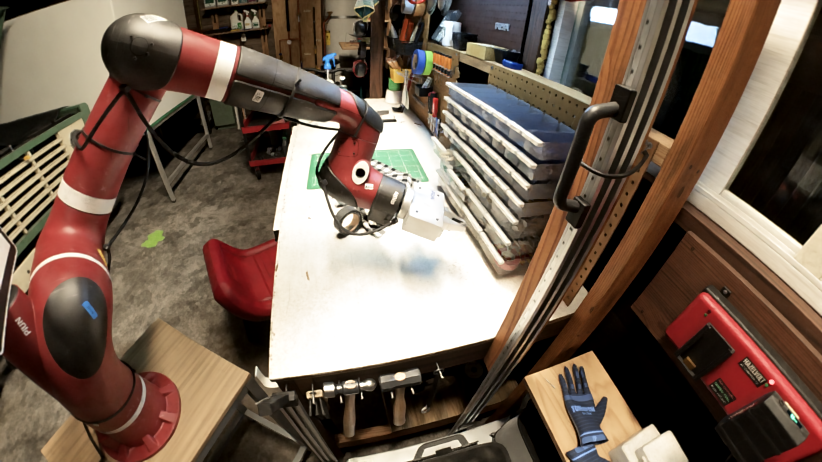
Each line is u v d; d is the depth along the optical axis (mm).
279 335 578
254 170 2910
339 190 579
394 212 616
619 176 298
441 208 648
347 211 799
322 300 661
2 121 1333
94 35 1346
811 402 220
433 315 654
